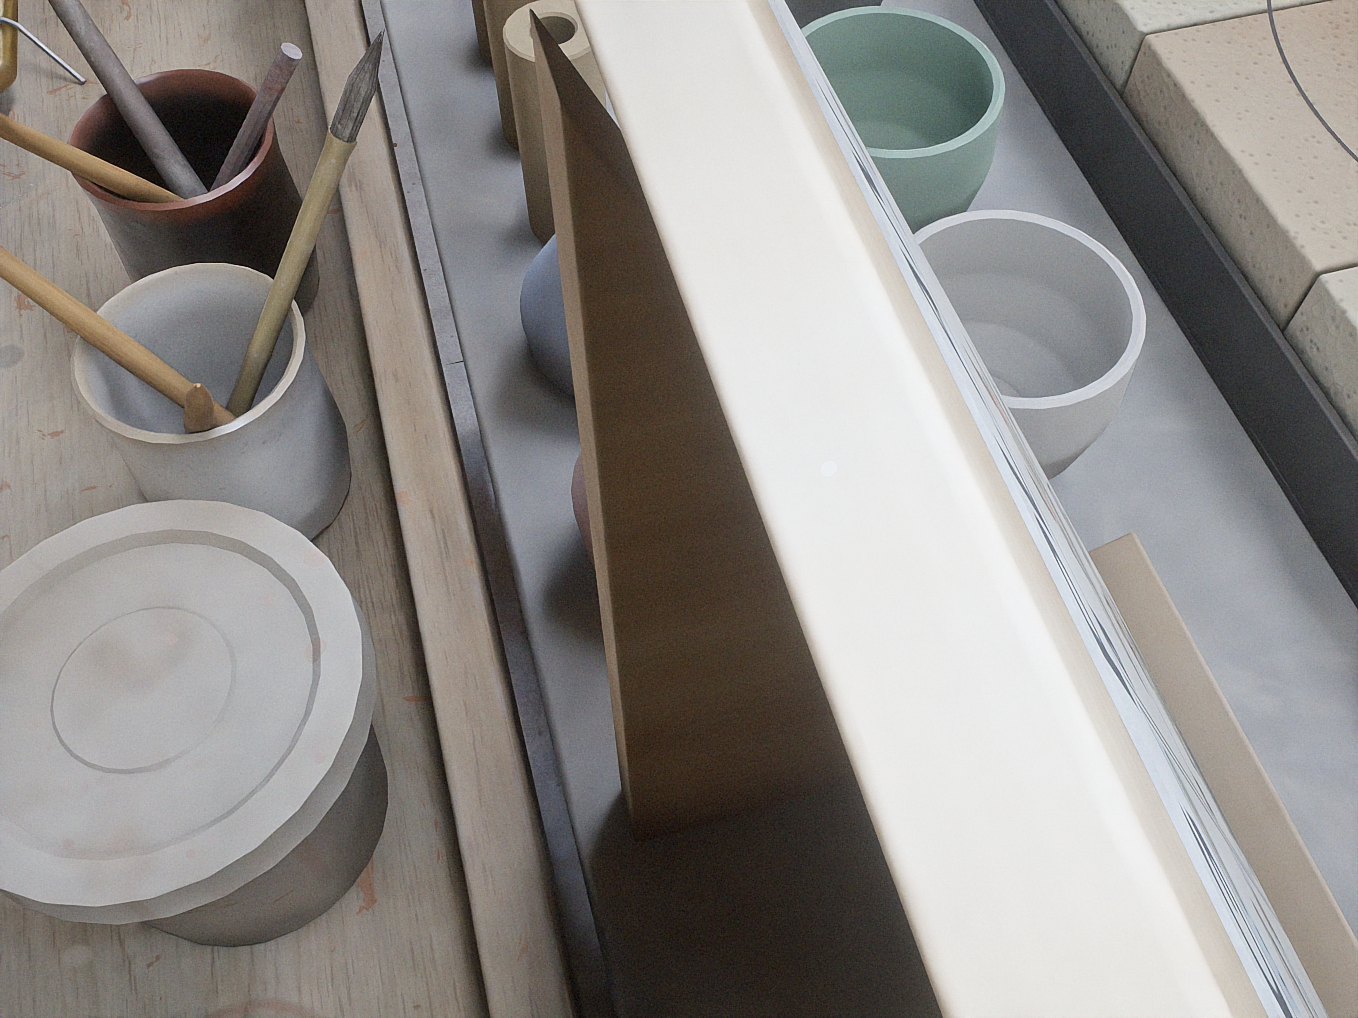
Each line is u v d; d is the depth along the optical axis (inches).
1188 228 17.73
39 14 26.12
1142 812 2.40
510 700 15.89
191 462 16.47
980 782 2.34
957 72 18.49
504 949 12.30
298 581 14.02
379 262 17.12
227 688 13.42
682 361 7.11
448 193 20.03
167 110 20.14
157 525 14.41
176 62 25.32
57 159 17.05
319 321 21.70
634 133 3.41
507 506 16.89
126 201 18.21
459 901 16.43
